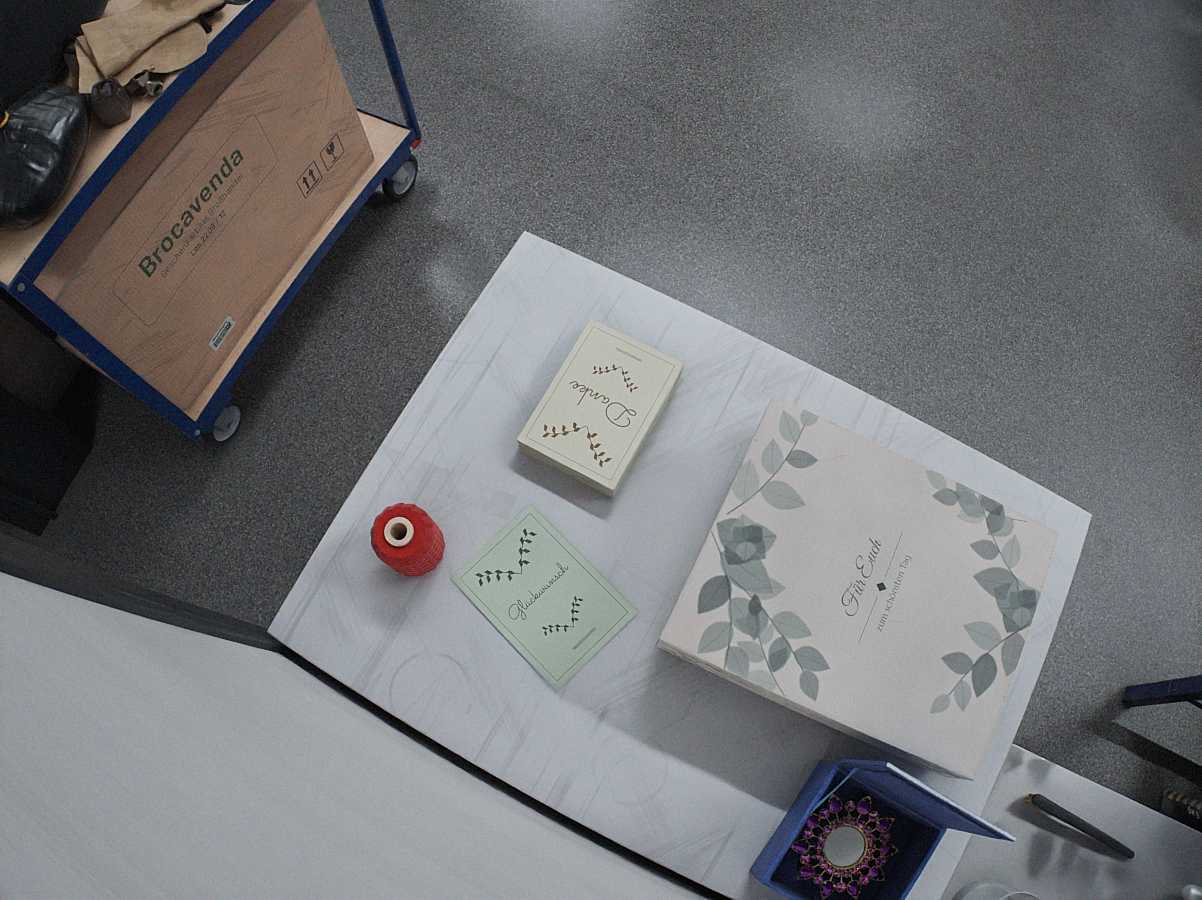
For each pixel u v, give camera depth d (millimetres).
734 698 731
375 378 1825
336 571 774
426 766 639
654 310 861
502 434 818
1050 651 1597
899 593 662
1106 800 771
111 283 1198
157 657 438
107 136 1049
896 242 1930
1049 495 789
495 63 2137
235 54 1250
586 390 800
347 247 1942
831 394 828
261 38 1260
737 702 730
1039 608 750
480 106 2083
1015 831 767
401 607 763
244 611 1653
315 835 317
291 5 1287
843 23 2191
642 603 762
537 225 1951
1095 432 1761
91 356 1185
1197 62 2205
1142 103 2124
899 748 620
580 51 2147
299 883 254
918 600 659
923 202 1971
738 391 830
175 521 1719
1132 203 1987
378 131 1792
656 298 866
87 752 241
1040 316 1862
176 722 346
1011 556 669
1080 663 1585
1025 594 658
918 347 1835
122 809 219
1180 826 753
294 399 1812
